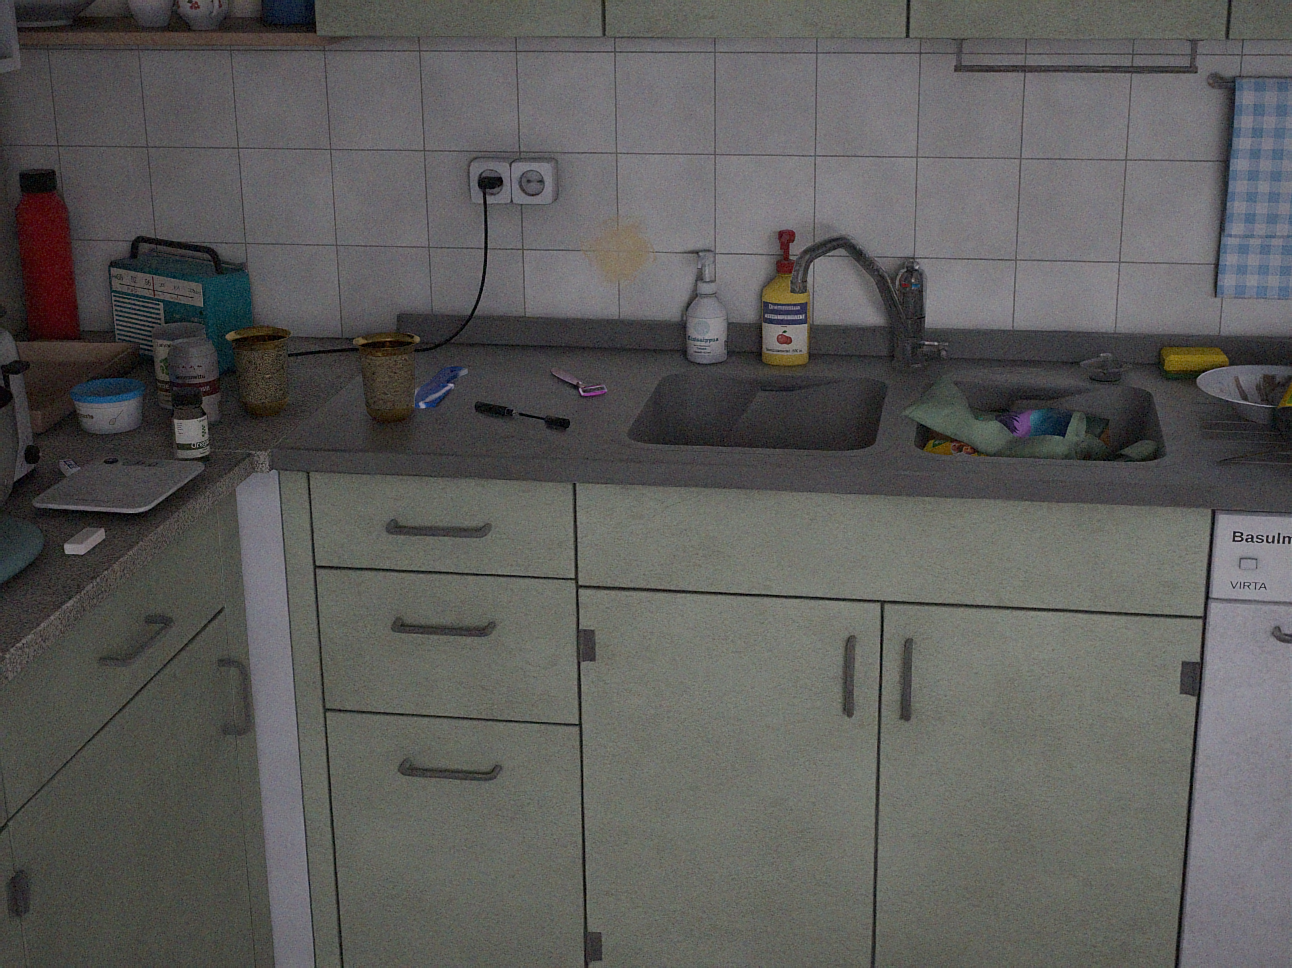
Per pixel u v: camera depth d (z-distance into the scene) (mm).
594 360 3041
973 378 2911
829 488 2509
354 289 3164
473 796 2759
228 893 2650
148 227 3190
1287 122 2762
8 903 2039
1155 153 2889
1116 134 2890
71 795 2174
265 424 2734
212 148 3130
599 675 2668
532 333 3122
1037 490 2464
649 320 3091
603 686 2672
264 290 3190
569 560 2623
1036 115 2901
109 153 3162
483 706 2712
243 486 2672
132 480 2444
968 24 2574
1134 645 2527
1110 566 2500
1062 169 2919
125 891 2324
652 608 2624
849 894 2707
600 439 2645
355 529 2661
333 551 2677
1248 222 2815
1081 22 2549
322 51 3051
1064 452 2626
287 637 2732
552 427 2702
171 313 2988
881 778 2645
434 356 3077
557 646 2665
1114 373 2877
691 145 3000
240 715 2666
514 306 3127
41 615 2072
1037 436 2650
